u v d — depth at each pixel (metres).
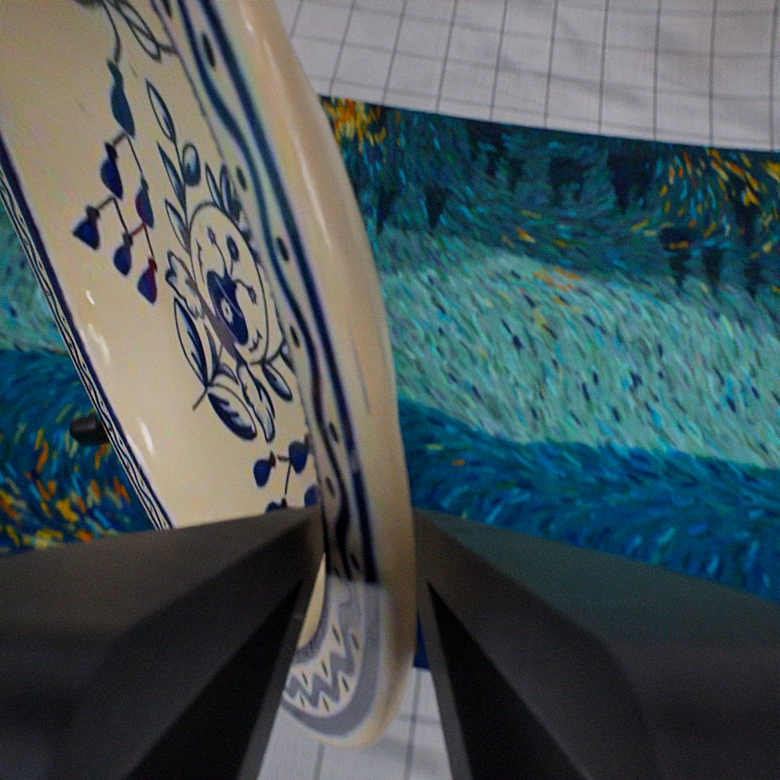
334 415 0.070
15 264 0.309
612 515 0.273
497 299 0.317
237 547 0.062
